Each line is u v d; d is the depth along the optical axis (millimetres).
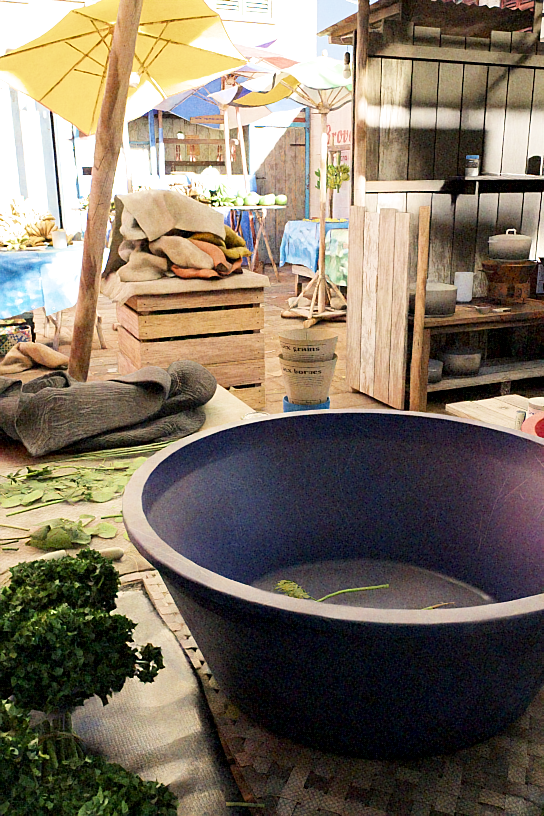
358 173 3858
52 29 4861
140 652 518
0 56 5048
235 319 3261
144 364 3153
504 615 401
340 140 9864
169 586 504
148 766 492
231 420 1225
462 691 448
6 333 5117
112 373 4679
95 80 5905
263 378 3401
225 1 10137
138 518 522
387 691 442
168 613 674
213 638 488
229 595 424
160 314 3327
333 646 420
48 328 5830
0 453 1083
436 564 734
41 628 460
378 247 3749
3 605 629
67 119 6069
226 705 557
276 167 10564
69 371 2024
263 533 732
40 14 9223
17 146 9517
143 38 5683
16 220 5375
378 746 484
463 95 4054
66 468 1023
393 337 3720
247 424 728
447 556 728
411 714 458
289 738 512
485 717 481
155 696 559
